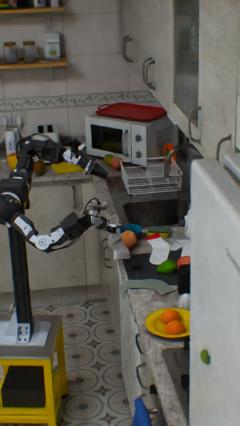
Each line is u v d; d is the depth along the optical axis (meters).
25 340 3.263
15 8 4.191
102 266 4.378
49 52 4.342
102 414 3.520
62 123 4.642
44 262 4.353
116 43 4.503
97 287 4.544
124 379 3.549
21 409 3.338
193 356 1.430
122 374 3.627
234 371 1.122
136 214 3.728
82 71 4.537
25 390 3.313
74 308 4.490
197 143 2.689
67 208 4.244
